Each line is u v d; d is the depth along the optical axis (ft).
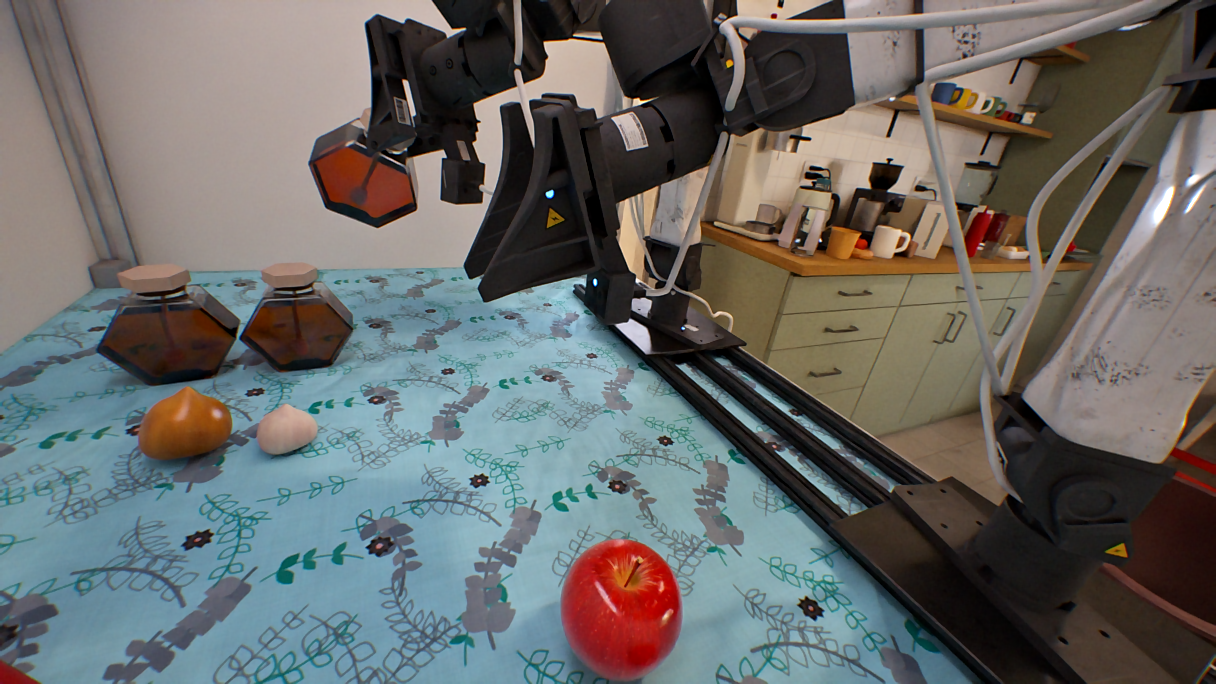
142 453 1.322
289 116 2.501
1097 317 0.900
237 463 1.334
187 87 2.276
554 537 1.234
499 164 3.086
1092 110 6.883
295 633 0.932
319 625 0.953
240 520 1.160
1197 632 2.858
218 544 1.091
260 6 2.261
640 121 0.953
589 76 3.083
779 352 4.848
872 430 6.530
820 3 5.287
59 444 1.311
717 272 5.462
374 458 1.424
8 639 0.850
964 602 1.094
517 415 1.724
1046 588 1.035
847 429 1.790
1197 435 6.421
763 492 1.496
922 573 1.160
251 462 1.345
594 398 1.898
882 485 1.600
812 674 0.982
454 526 1.227
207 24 2.209
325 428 1.524
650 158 0.964
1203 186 0.744
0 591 0.926
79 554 1.022
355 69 2.535
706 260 5.637
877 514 1.341
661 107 0.975
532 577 1.117
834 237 4.726
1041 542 1.020
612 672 0.834
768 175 6.047
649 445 1.653
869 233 5.654
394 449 1.473
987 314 6.438
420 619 0.991
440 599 1.038
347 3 2.397
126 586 0.972
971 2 0.755
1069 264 6.656
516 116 0.967
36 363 1.649
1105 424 0.878
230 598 0.979
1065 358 0.960
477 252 1.050
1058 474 0.937
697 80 1.046
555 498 1.364
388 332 2.219
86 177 2.187
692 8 0.926
